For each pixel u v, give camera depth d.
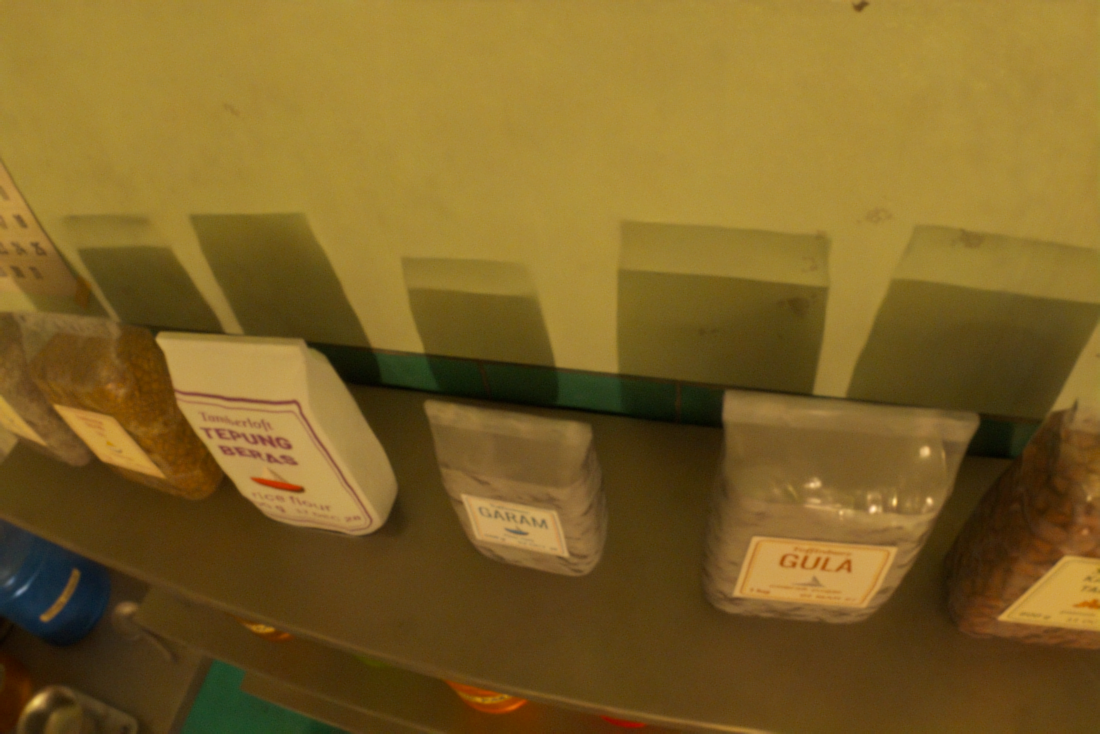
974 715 0.312
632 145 0.330
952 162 0.286
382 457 0.428
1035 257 0.308
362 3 0.298
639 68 0.296
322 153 0.379
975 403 0.400
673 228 0.363
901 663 0.342
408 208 0.398
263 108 0.361
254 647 0.688
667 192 0.346
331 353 0.535
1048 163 0.268
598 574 0.410
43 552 1.001
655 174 0.340
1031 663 0.325
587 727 0.601
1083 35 0.218
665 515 0.434
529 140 0.342
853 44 0.259
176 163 0.410
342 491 0.391
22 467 0.528
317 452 0.363
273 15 0.311
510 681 0.368
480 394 0.526
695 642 0.372
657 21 0.276
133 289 0.541
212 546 0.451
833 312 0.378
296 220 0.427
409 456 0.492
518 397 0.517
